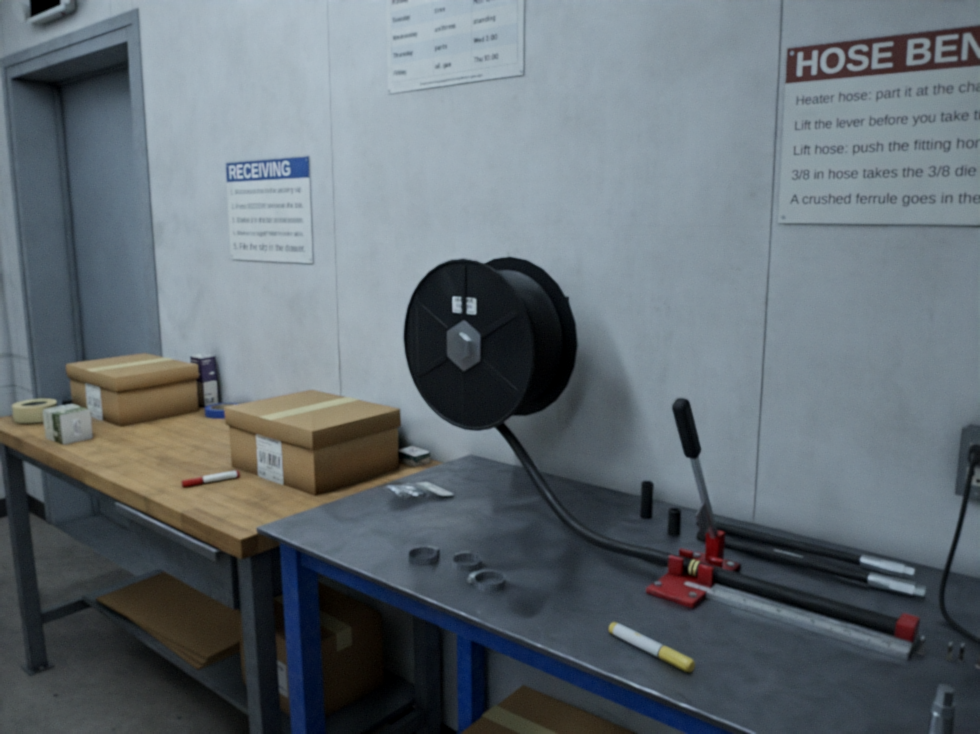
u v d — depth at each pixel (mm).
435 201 1946
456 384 1607
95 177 3520
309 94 2191
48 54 3195
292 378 2422
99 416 2478
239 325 2567
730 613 1183
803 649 1081
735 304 1496
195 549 1676
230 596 1669
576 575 1313
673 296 1575
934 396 1298
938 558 1327
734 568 1314
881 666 1037
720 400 1542
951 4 1203
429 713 2106
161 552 1846
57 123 3634
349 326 2217
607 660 1059
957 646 1082
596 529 1506
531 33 1701
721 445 1554
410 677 2263
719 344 1528
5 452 2469
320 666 1586
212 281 2633
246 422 1932
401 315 2078
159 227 2807
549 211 1736
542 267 1769
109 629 2890
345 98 2100
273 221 2368
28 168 3571
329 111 2148
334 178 2172
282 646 2021
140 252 3347
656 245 1584
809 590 1253
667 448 1631
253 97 2355
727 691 986
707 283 1526
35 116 3567
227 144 2472
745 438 1520
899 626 1075
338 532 1493
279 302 2411
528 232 1780
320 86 2157
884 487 1368
